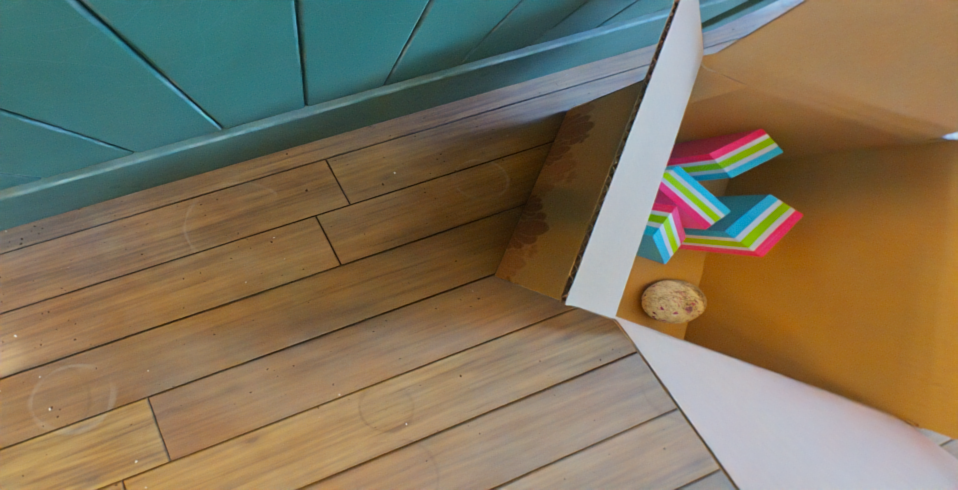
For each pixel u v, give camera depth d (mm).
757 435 155
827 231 279
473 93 368
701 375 182
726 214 293
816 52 230
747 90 267
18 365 302
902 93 234
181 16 115
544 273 277
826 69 236
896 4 199
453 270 339
